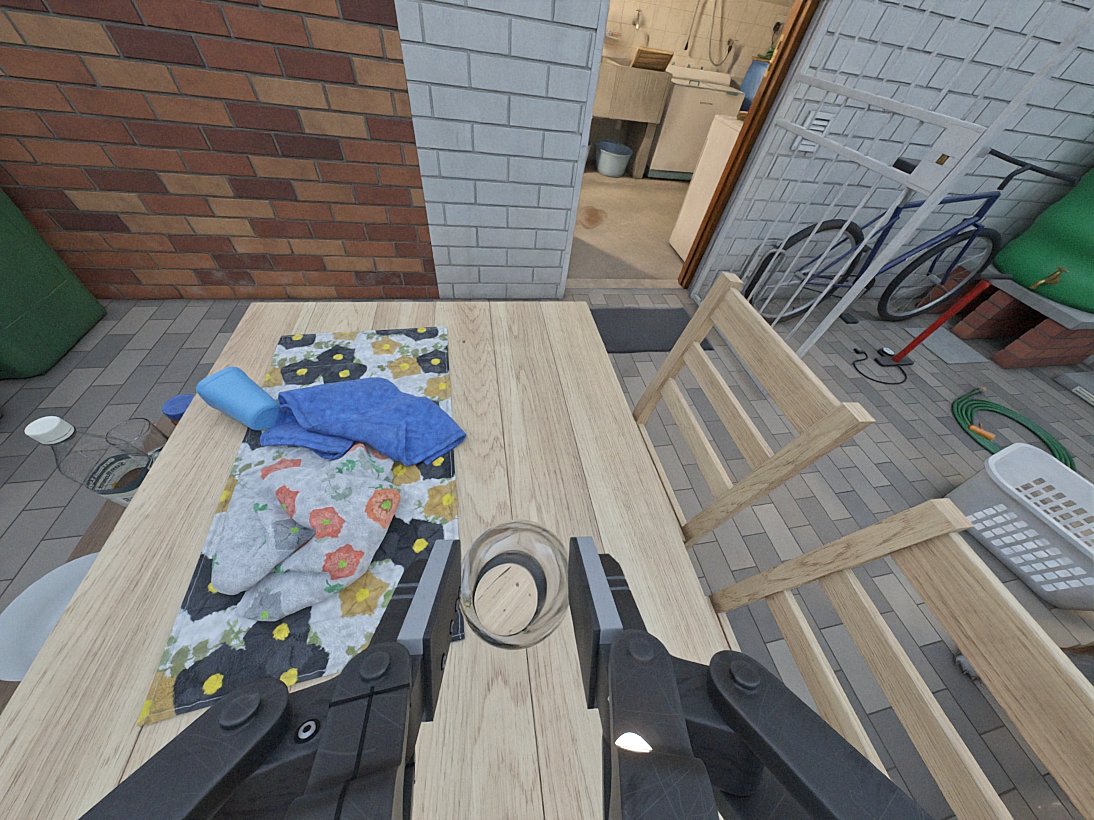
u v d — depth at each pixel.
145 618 0.391
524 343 0.771
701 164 2.405
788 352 0.587
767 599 0.617
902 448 1.705
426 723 0.365
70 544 1.027
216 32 1.130
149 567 0.422
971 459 1.715
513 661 0.407
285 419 0.558
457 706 0.376
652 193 3.625
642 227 3.031
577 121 1.492
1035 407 2.057
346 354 0.678
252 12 1.114
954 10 1.444
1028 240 2.191
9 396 1.301
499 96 1.382
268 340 0.682
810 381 0.551
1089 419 2.047
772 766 0.055
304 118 1.325
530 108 1.428
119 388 1.380
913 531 0.421
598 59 1.353
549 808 0.337
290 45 1.185
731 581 1.195
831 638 1.120
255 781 0.053
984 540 1.399
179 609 0.399
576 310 0.876
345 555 0.406
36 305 1.344
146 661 0.368
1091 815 0.306
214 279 1.701
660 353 1.945
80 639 0.373
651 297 2.312
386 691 0.060
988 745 0.992
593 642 0.077
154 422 1.306
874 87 1.604
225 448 0.530
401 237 1.715
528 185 1.645
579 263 2.485
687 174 3.949
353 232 1.658
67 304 1.452
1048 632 1.218
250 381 0.549
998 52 1.590
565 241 1.888
